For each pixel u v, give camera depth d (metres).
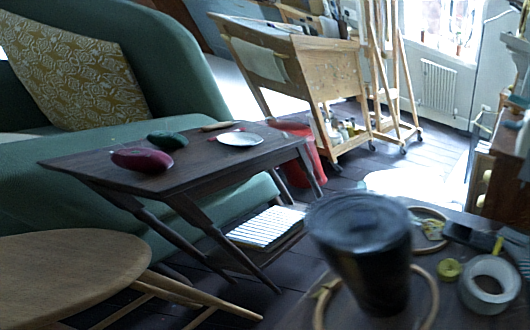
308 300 0.278
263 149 0.712
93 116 0.670
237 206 0.921
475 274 0.379
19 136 0.575
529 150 0.429
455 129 3.238
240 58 1.100
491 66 2.724
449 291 0.347
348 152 1.922
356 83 1.609
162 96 0.730
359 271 0.185
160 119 0.674
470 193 1.380
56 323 0.432
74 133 0.545
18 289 0.408
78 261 0.463
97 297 0.435
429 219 0.430
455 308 0.328
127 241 0.516
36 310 0.393
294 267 1.040
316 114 1.335
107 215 0.601
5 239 0.453
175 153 0.592
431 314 0.300
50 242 0.473
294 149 0.822
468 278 0.318
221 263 0.781
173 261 0.912
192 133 0.670
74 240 0.488
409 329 0.287
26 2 0.599
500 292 0.374
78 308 0.419
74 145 0.539
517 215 0.590
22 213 0.504
